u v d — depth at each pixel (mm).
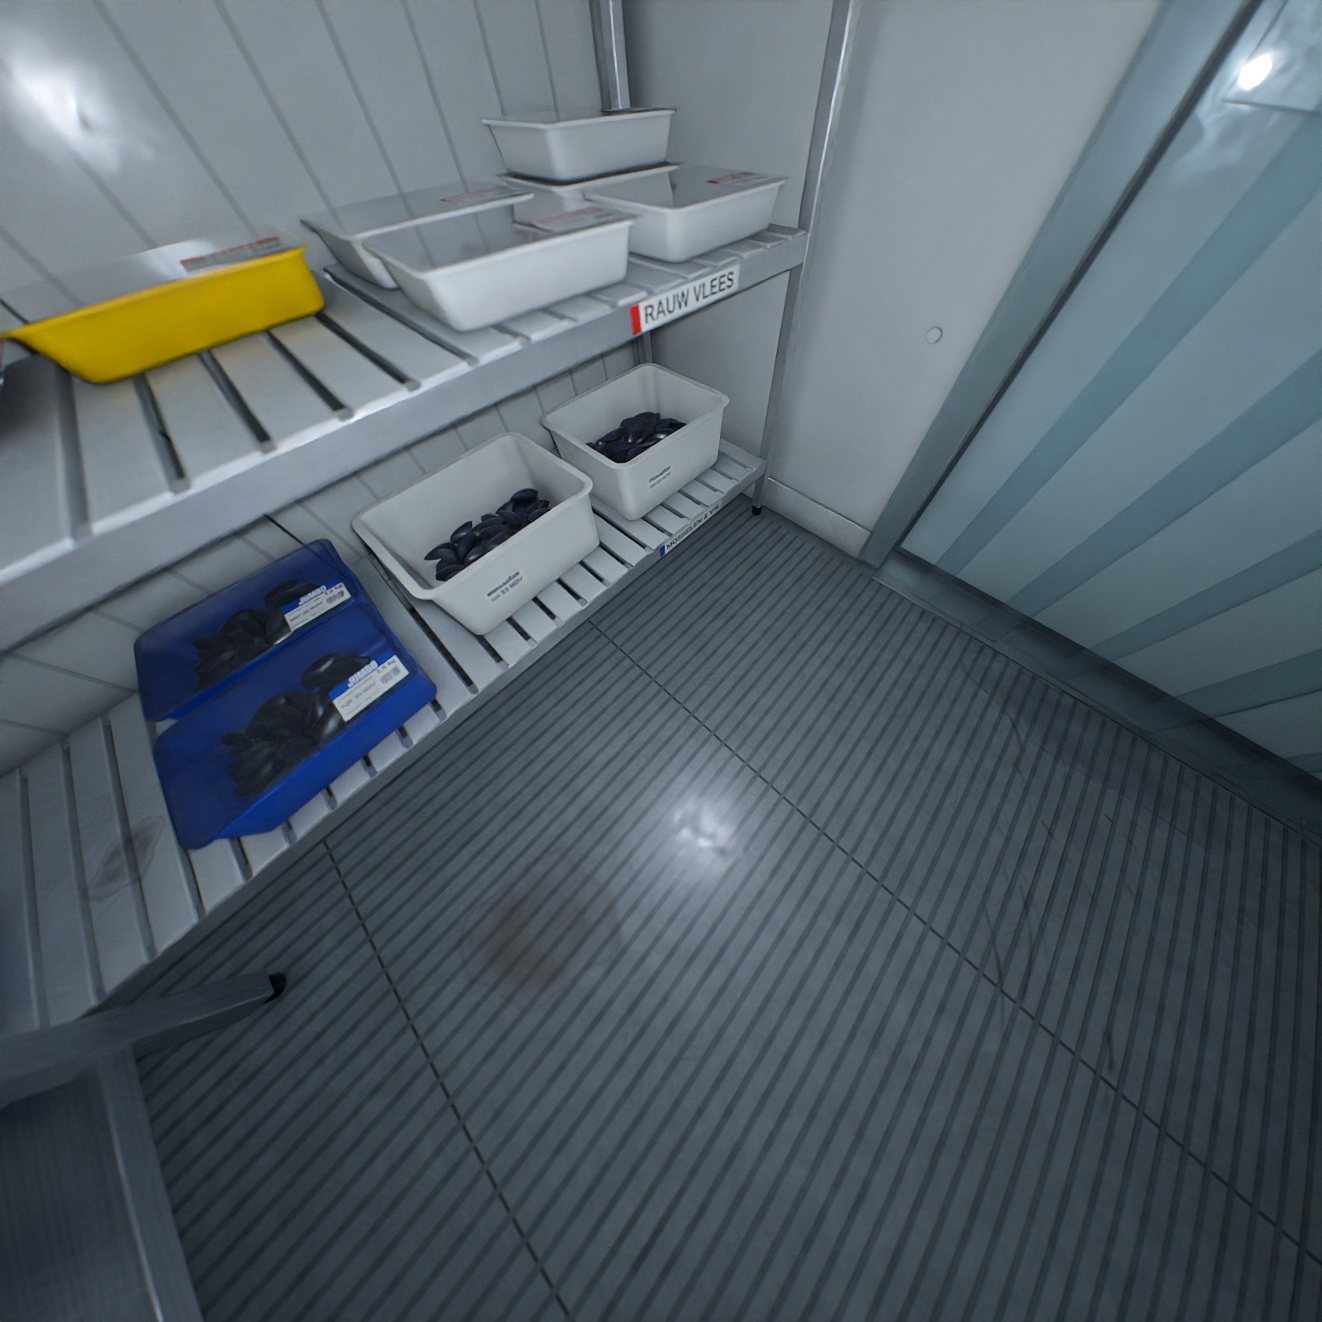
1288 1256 377
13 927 413
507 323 369
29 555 206
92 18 298
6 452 265
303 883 595
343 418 285
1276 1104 447
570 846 626
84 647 521
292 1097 464
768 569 949
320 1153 437
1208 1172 419
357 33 411
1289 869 589
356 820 647
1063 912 569
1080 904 574
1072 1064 478
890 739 719
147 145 357
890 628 853
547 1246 402
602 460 659
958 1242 400
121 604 528
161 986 520
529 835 635
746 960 545
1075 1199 414
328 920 569
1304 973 517
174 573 555
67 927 415
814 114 503
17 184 316
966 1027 502
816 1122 456
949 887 590
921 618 866
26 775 515
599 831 638
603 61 589
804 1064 485
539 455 681
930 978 530
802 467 906
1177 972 525
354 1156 437
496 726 737
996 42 373
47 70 297
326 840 629
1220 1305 362
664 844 628
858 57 443
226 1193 415
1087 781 671
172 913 427
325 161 450
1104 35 331
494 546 668
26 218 329
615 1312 377
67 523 222
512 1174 432
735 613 877
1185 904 569
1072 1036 493
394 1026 505
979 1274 386
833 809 654
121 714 561
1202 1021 495
